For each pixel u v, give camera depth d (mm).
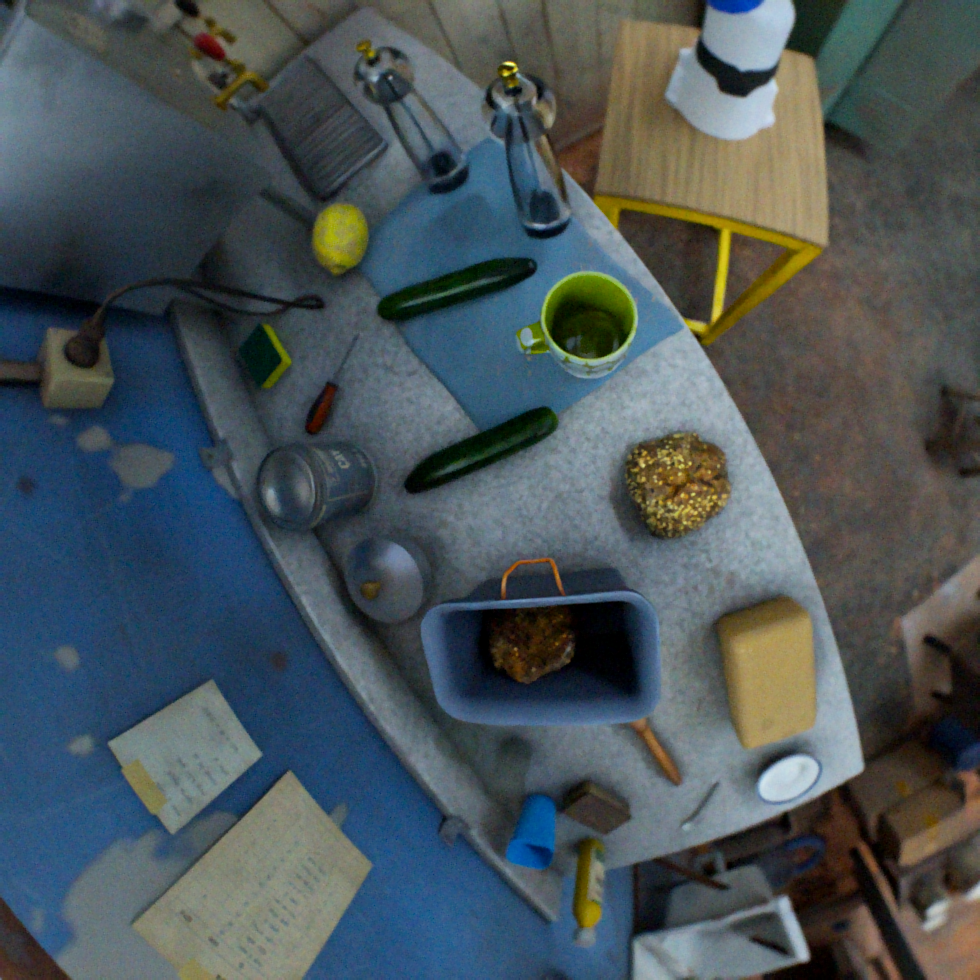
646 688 312
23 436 228
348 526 520
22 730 142
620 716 313
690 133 434
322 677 432
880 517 994
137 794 191
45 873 99
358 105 438
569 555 447
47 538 225
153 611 293
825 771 380
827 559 1069
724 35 252
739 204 437
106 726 202
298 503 397
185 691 281
